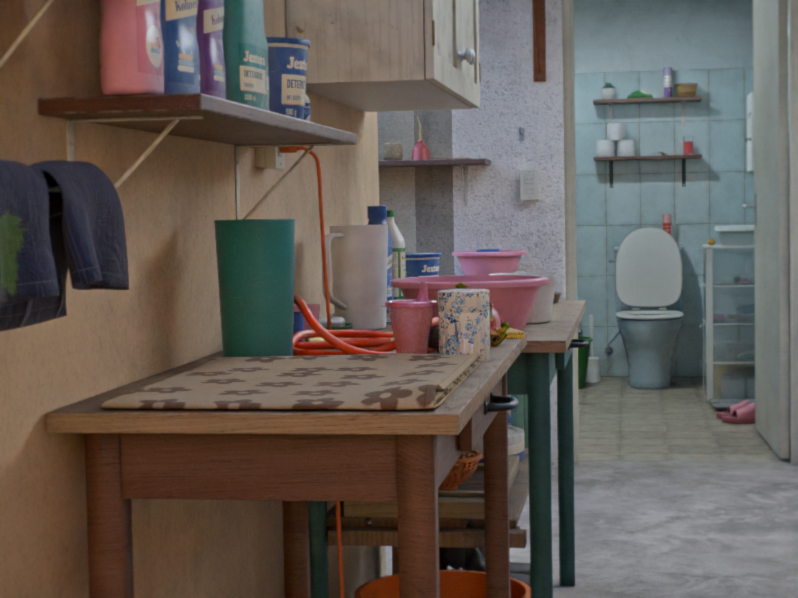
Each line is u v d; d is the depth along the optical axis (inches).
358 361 86.13
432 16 118.18
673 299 338.17
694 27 345.36
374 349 91.69
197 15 79.05
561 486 157.95
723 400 298.04
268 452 69.94
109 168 79.29
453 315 88.94
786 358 231.45
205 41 79.39
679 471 225.65
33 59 69.34
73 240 61.57
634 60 347.88
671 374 331.64
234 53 84.78
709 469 226.88
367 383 75.81
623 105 348.60
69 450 73.29
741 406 279.09
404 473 68.76
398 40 118.62
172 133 87.74
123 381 81.15
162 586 87.49
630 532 184.06
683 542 178.06
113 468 70.91
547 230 229.78
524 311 117.56
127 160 82.14
